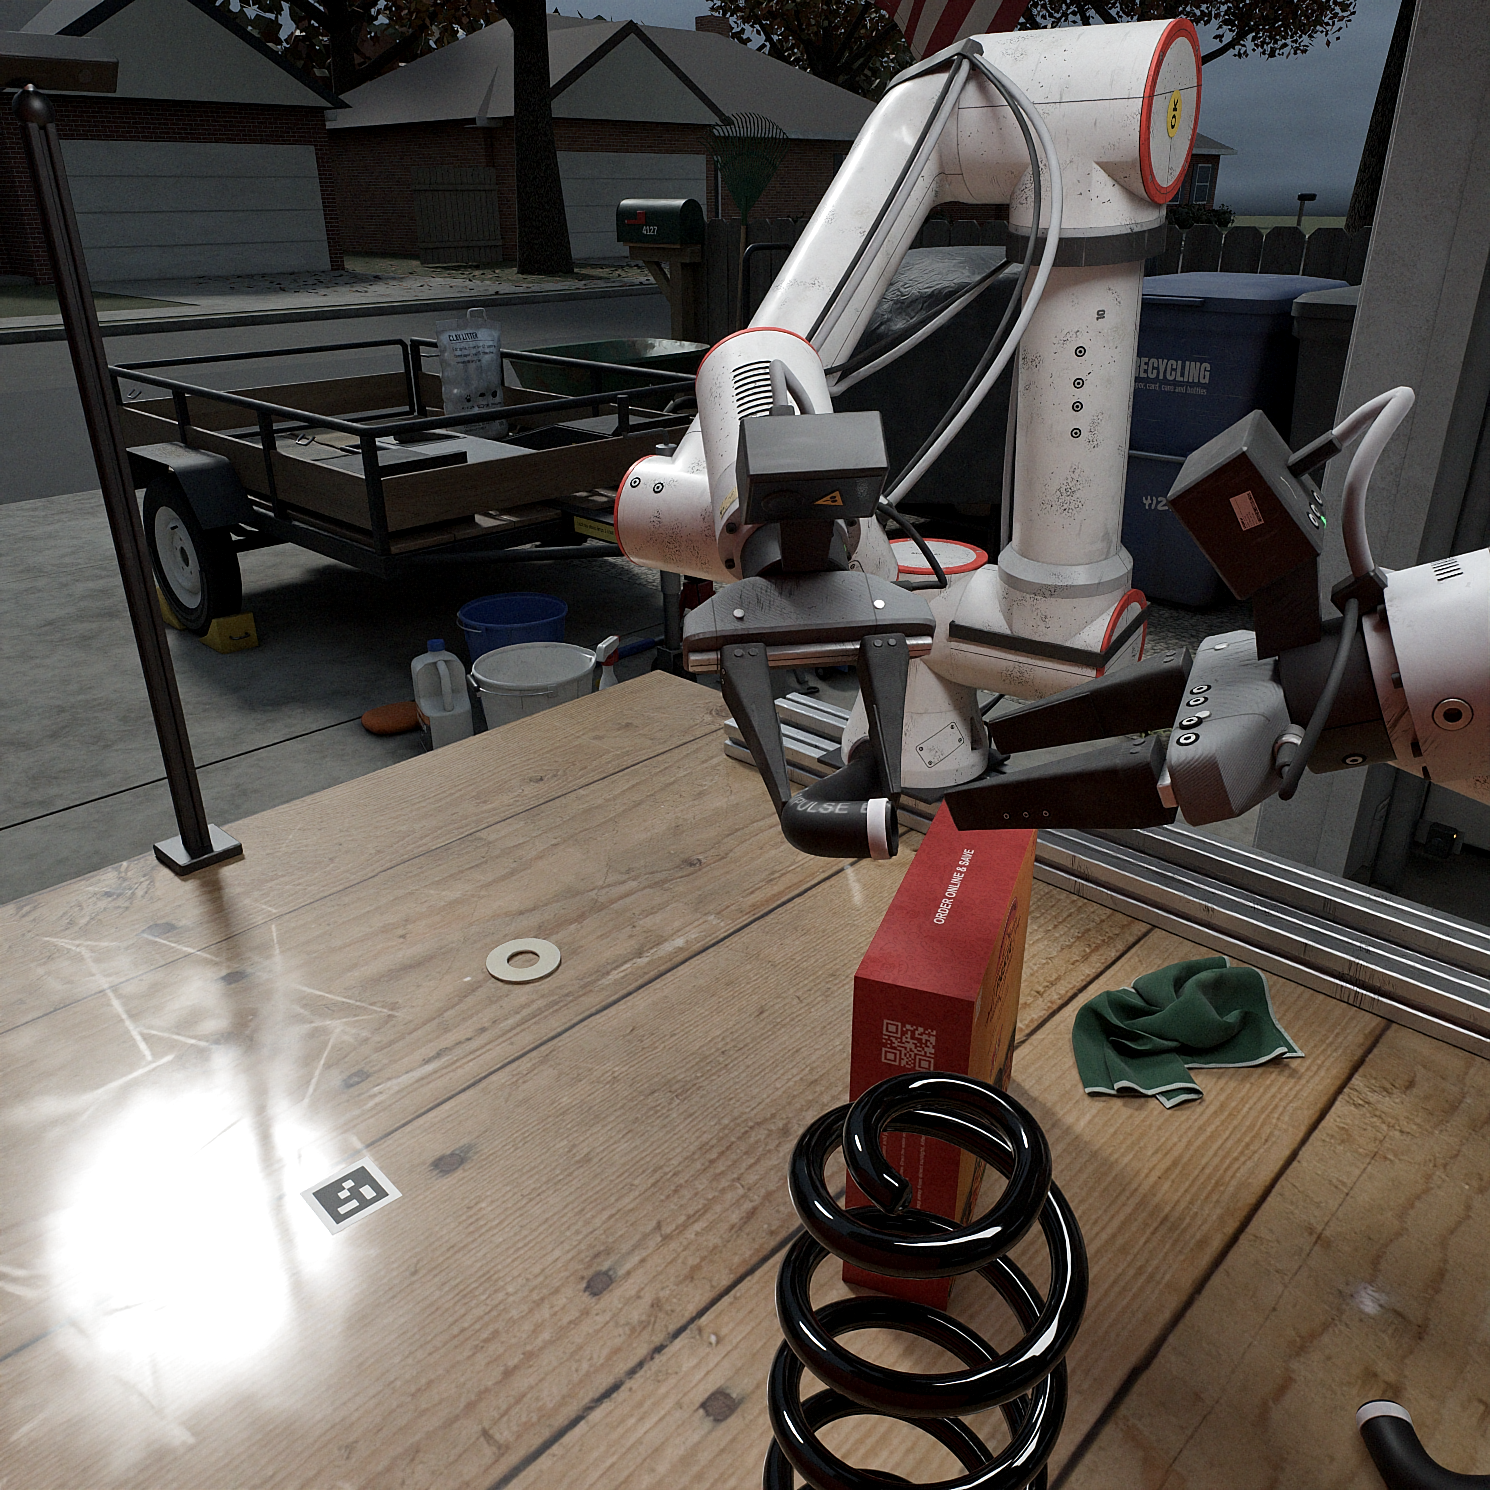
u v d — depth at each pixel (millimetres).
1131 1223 735
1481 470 2142
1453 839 2354
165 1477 592
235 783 2968
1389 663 421
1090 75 828
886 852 493
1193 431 3889
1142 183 848
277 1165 782
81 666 3711
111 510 1009
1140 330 3890
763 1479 490
